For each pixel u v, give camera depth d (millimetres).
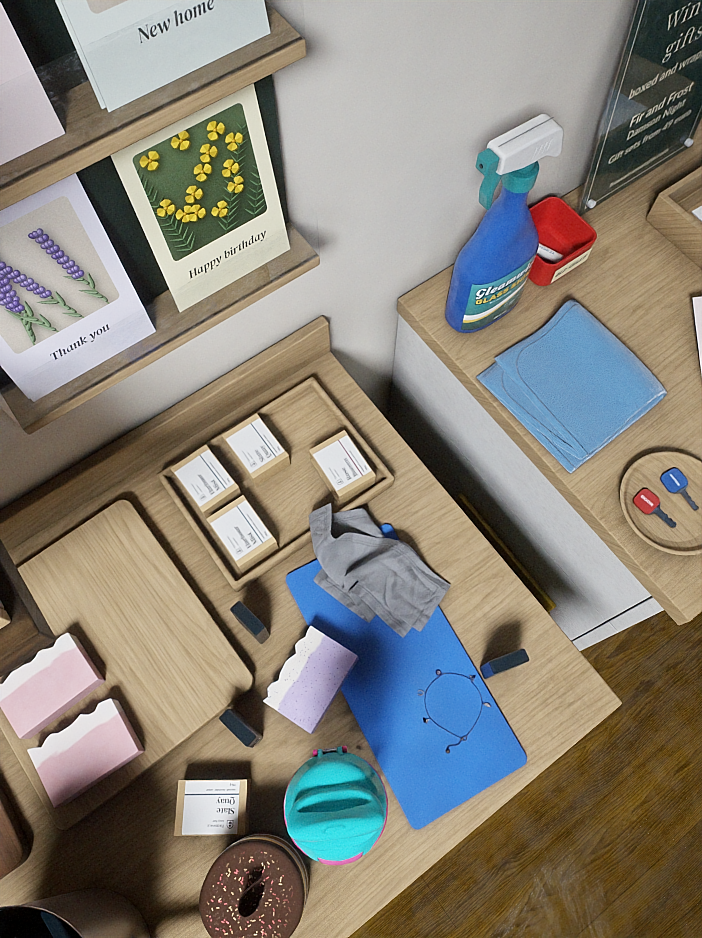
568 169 906
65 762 648
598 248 917
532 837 1464
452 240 864
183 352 706
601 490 791
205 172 517
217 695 692
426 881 1434
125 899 630
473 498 1078
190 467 766
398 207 739
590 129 859
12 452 664
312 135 582
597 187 910
